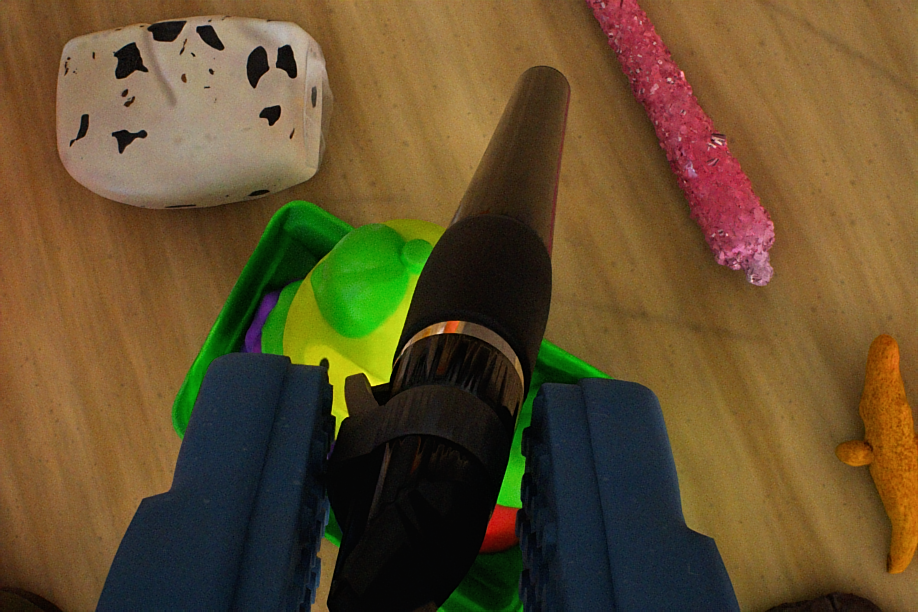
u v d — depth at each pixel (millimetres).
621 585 76
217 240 370
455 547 88
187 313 371
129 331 376
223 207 371
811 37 329
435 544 87
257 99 343
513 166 147
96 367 378
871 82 324
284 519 80
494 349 104
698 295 333
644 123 340
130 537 77
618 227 340
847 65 326
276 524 80
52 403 382
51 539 379
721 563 80
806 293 326
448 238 126
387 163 358
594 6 335
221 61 347
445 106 355
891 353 305
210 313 369
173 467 369
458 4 356
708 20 337
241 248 368
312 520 85
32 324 385
